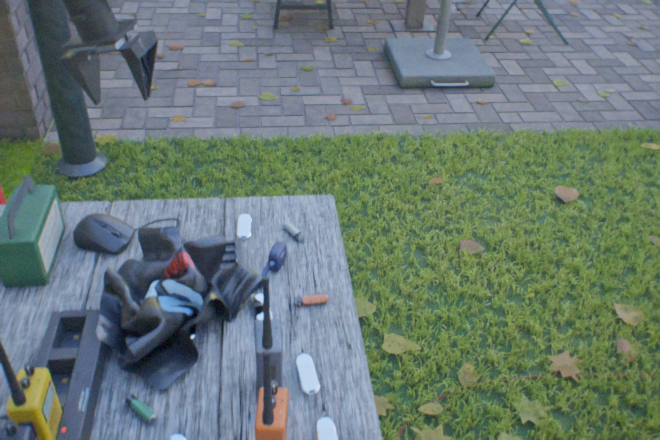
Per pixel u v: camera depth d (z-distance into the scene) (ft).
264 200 4.036
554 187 8.667
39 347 3.037
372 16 13.710
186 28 12.770
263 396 2.261
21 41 8.489
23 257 3.226
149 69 3.476
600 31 13.586
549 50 12.637
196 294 3.063
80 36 3.328
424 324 6.575
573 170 9.063
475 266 7.361
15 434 2.237
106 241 3.534
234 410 2.806
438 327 6.604
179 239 3.339
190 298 3.079
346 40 12.616
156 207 3.933
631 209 8.436
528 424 5.790
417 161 9.209
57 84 7.789
